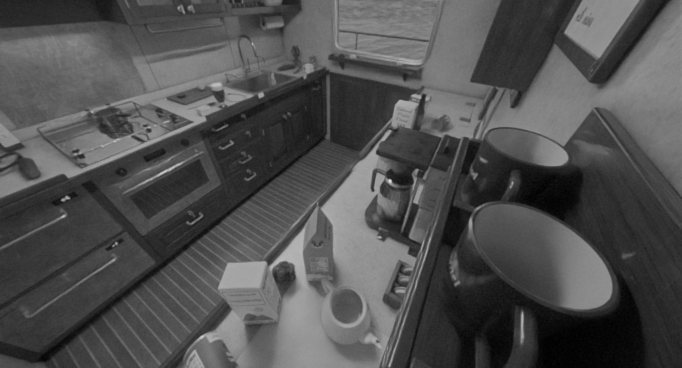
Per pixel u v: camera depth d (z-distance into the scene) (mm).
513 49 589
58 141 1212
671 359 104
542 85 512
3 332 1003
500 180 246
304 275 685
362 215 870
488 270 139
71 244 1101
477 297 155
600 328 143
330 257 591
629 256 142
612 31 282
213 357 472
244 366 515
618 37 248
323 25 2191
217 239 1792
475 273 151
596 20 340
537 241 181
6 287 965
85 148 1167
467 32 1661
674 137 160
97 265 1225
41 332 1116
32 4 1106
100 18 1310
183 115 1495
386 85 2179
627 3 273
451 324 195
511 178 223
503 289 134
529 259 190
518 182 216
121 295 1446
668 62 190
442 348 182
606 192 181
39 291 1059
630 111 212
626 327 128
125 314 1375
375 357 533
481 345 162
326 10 2100
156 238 1456
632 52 242
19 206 893
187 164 1467
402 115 1245
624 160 176
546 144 261
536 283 187
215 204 1775
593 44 319
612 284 131
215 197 1749
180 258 1662
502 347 170
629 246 145
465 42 1699
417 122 1337
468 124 1497
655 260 127
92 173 1048
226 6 1608
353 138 2749
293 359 527
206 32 1825
